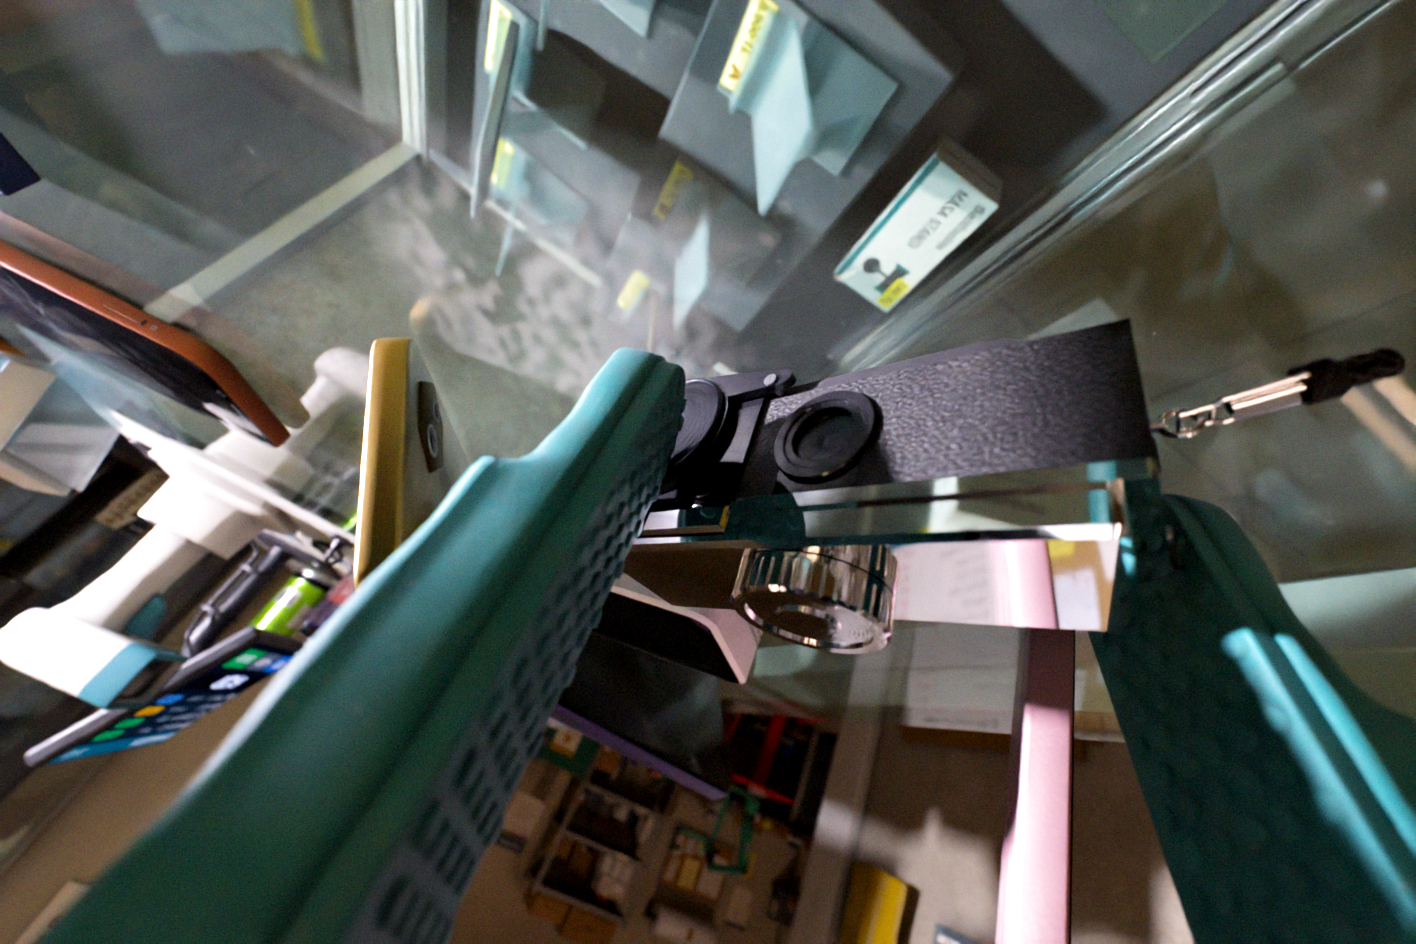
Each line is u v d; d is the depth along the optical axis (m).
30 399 0.286
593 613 0.071
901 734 1.706
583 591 0.062
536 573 0.051
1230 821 0.058
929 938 1.285
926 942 1.286
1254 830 0.054
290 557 0.701
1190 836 0.062
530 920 4.158
